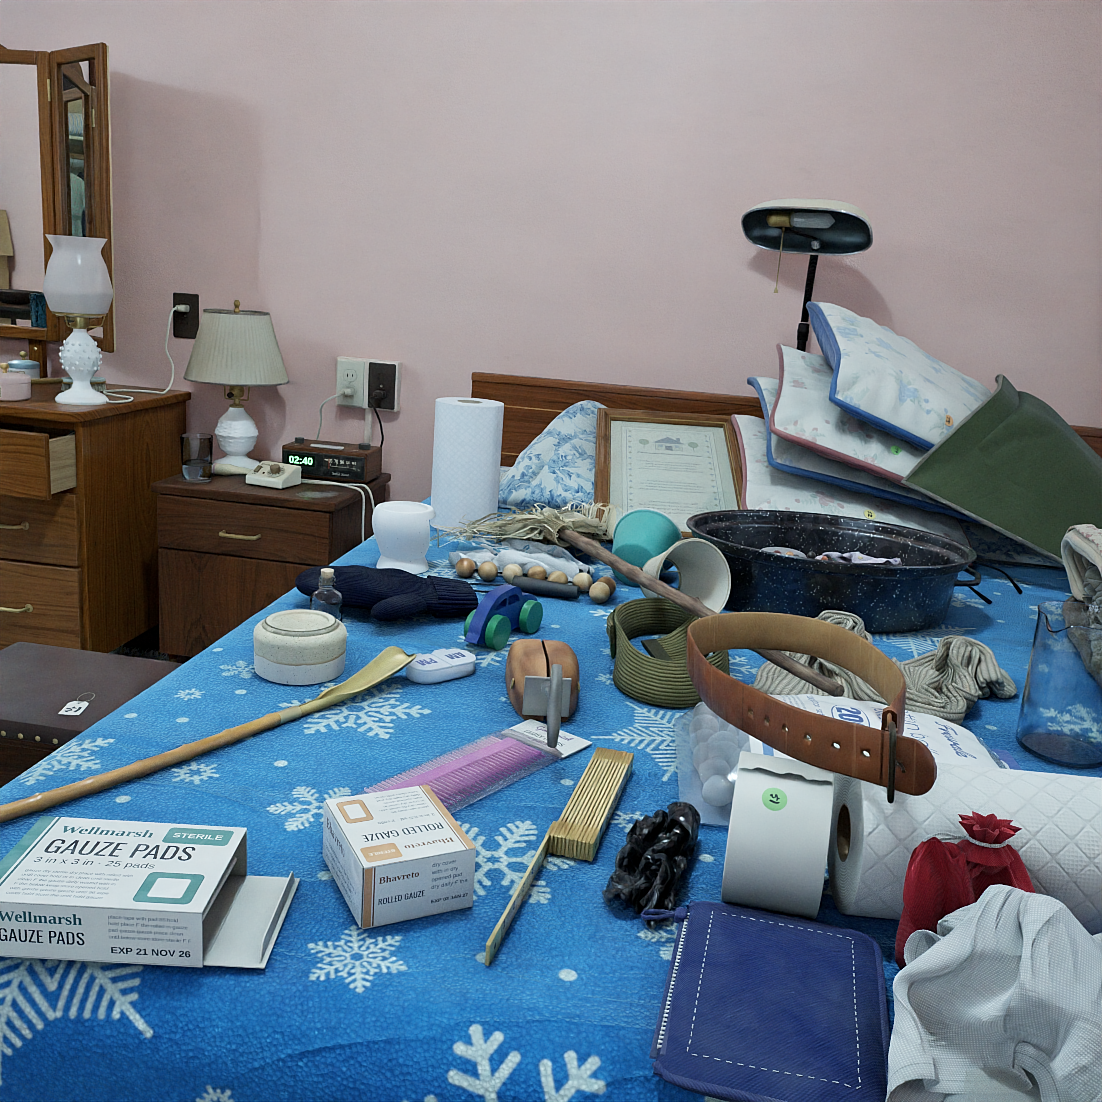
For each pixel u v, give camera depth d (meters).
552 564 1.695
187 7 2.619
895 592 1.529
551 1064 0.678
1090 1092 0.601
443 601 1.458
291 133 2.645
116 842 0.792
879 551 1.777
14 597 2.480
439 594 1.466
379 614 1.386
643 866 0.869
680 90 2.474
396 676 1.262
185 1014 0.708
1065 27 2.316
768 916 0.794
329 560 2.428
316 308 2.734
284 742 1.070
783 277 2.528
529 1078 0.674
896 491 2.007
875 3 2.367
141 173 2.732
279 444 2.834
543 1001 0.720
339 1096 0.683
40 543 2.437
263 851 0.876
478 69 2.538
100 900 0.721
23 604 2.480
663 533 1.706
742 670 1.369
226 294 2.766
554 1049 0.685
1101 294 2.422
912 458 1.975
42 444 2.269
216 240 2.738
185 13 2.623
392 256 2.672
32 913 0.715
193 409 2.852
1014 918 0.661
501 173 2.583
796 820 0.794
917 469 1.896
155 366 2.843
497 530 1.791
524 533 1.767
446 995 0.719
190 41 2.636
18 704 1.629
